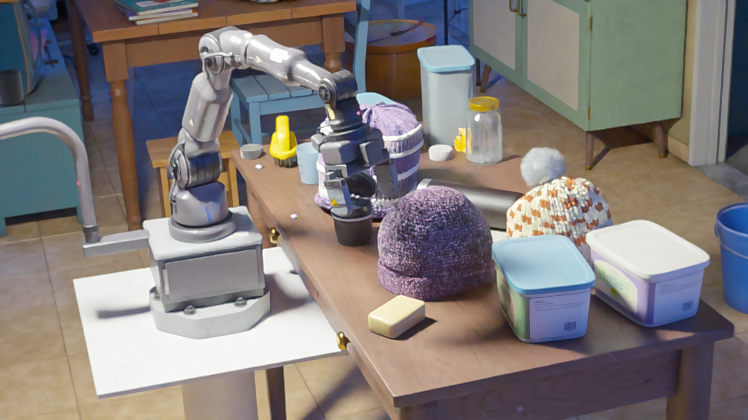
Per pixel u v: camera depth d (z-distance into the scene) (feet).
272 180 9.036
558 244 7.058
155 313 8.247
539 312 6.655
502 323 6.959
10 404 11.371
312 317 8.369
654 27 15.389
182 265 8.067
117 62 13.496
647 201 14.990
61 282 13.626
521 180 8.846
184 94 19.504
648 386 6.955
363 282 7.490
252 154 9.413
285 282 8.860
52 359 12.093
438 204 7.208
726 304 12.560
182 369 7.813
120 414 11.147
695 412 7.057
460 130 9.368
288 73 6.876
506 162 9.172
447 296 7.281
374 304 7.227
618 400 6.925
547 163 7.312
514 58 17.309
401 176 8.267
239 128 15.488
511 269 6.795
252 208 9.589
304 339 8.100
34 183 14.696
